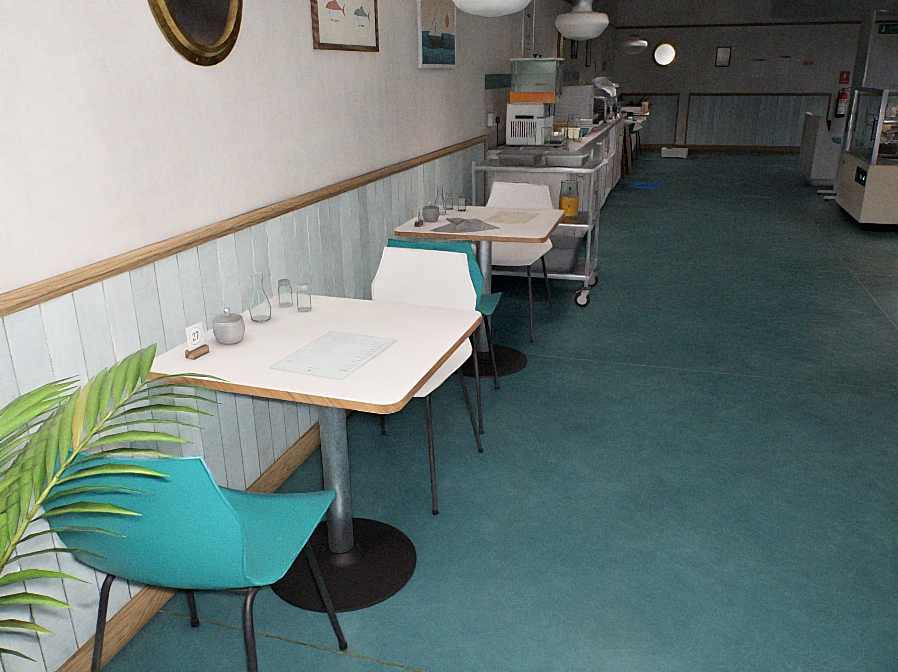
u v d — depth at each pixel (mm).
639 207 8046
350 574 2182
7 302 1497
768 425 3112
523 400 3378
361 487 2686
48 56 1564
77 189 1675
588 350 3968
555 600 2101
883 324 4312
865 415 3189
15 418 858
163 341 2004
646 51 13321
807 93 12768
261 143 2397
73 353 1699
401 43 3484
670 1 12945
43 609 1679
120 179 1802
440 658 1898
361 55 3070
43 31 1546
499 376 3643
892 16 12061
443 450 2941
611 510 2527
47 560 1678
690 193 8911
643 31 13229
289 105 2546
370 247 3331
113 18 1731
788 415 3199
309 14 2621
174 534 1342
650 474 2748
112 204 1784
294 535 1618
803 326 4295
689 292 4973
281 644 1950
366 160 3217
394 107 3473
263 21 2343
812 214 7562
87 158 1695
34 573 1010
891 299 4773
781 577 2182
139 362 1222
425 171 3962
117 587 1913
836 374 3619
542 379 3604
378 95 3278
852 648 1910
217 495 1302
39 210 1579
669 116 13558
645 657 1892
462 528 2438
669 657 1891
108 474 1293
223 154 2202
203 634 1988
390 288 2803
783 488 2644
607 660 1884
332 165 2905
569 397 3402
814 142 9282
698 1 12818
